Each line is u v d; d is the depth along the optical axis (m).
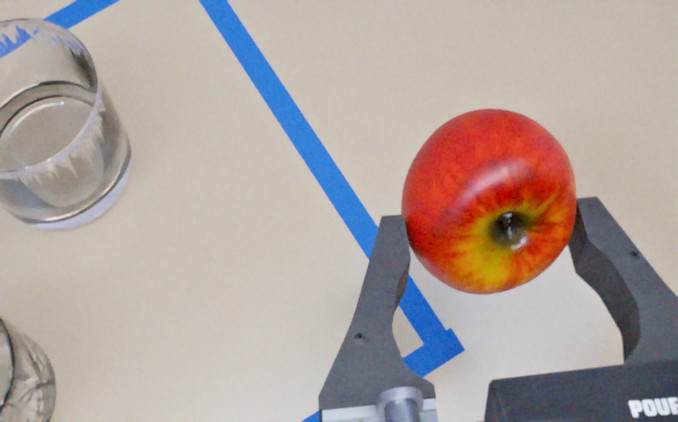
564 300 0.589
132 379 0.571
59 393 0.568
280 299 0.586
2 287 0.586
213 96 0.624
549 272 0.594
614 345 0.581
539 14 0.645
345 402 0.358
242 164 0.611
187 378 0.572
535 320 0.585
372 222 0.601
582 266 0.411
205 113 0.621
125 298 0.585
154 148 0.613
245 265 0.592
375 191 0.607
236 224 0.600
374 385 0.362
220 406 0.567
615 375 0.281
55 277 0.588
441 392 0.572
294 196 0.605
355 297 0.587
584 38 0.640
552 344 0.581
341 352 0.369
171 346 0.577
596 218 0.403
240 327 0.581
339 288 0.589
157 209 0.602
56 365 0.573
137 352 0.576
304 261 0.593
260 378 0.572
